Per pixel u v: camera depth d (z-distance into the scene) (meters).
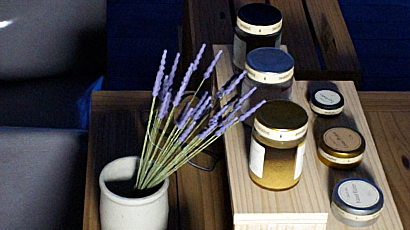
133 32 3.335
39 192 1.715
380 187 1.297
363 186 1.247
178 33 2.639
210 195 1.371
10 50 2.159
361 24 3.460
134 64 3.164
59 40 2.199
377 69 3.211
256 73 1.219
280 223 1.149
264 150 1.137
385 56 3.283
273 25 1.319
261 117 1.132
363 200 1.224
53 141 1.657
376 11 3.546
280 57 1.246
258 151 1.146
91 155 1.434
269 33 1.324
